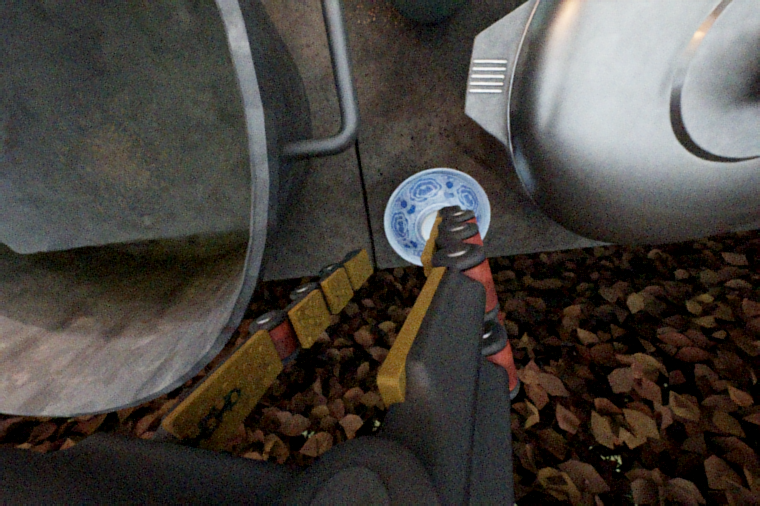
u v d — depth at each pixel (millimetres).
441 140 302
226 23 86
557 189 192
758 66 140
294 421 371
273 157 110
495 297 69
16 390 185
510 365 72
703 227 188
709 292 468
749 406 326
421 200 252
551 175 188
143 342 215
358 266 161
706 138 155
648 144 163
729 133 154
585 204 190
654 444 336
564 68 158
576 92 159
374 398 421
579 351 471
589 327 513
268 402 417
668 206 179
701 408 348
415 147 306
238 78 92
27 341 212
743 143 155
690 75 144
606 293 498
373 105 291
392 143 306
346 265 152
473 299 56
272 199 115
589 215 195
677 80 147
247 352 87
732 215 182
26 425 664
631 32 143
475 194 263
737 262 546
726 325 420
